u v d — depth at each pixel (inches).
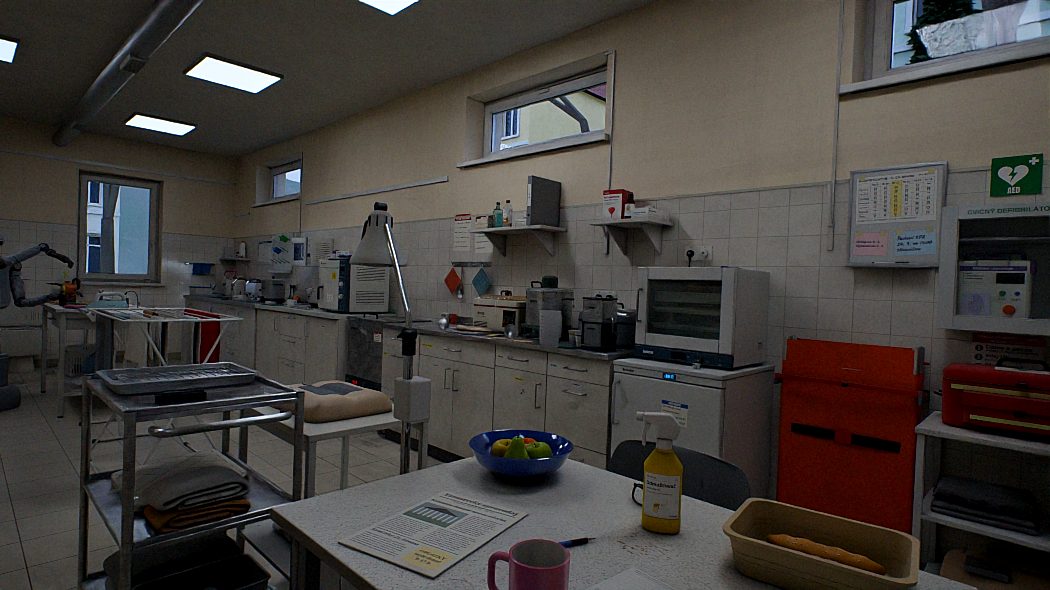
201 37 158.34
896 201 94.89
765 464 106.62
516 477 48.77
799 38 106.82
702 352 99.87
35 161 258.72
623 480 51.68
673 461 40.52
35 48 170.91
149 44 141.82
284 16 143.65
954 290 83.03
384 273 198.98
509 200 150.48
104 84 175.83
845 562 34.72
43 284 262.45
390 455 150.29
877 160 97.46
